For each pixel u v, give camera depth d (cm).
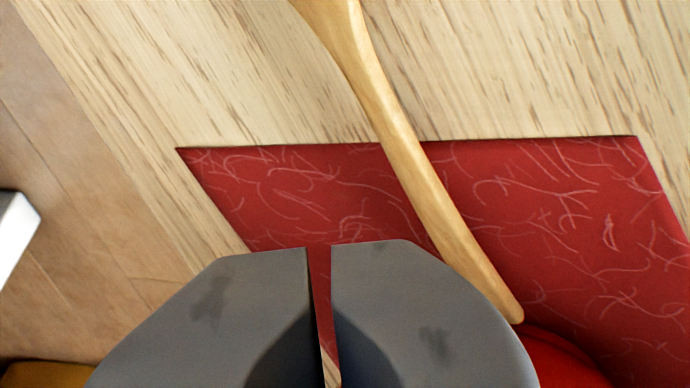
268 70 48.2
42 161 213.8
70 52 51.7
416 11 43.5
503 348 22.4
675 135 43.1
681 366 51.1
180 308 25.1
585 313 51.0
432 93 45.9
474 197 48.7
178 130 52.6
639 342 51.1
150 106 52.2
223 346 23.6
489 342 22.6
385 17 44.2
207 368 23.0
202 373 22.9
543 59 42.9
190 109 51.4
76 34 50.8
